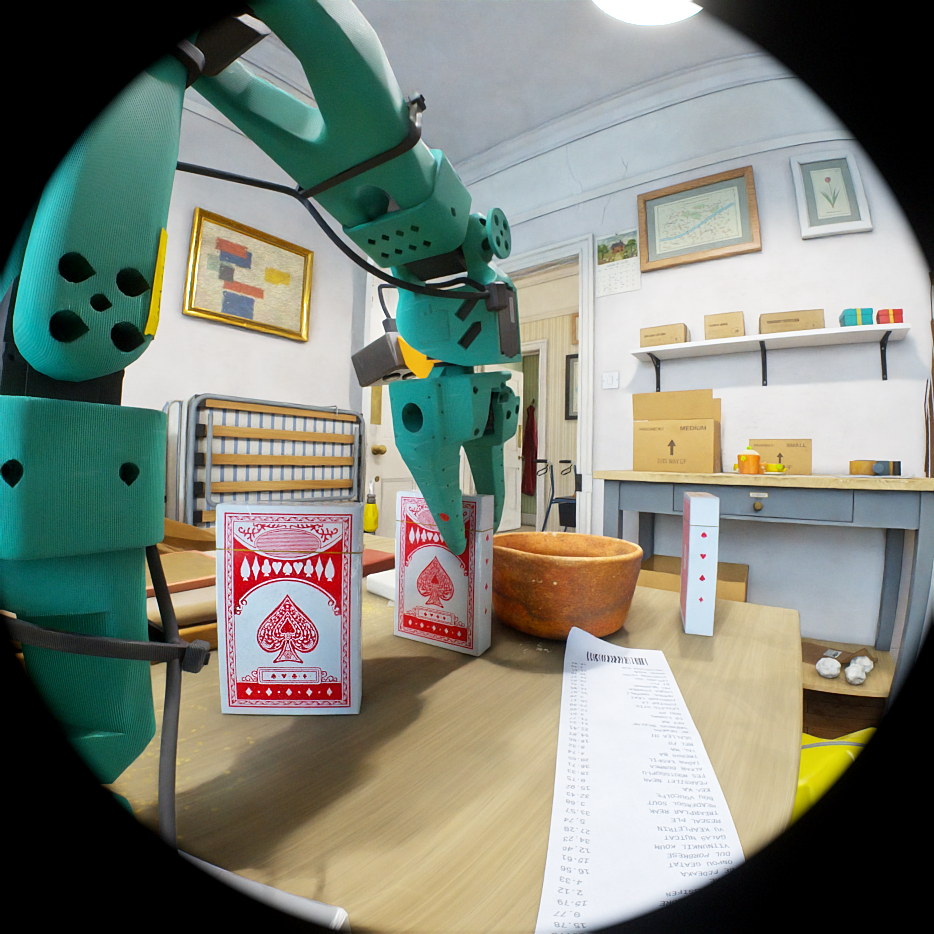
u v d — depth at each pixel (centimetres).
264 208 190.8
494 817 12.3
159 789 6.4
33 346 6.0
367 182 16.3
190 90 157.9
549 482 432.1
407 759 15.1
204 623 22.9
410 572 26.2
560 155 244.3
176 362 163.7
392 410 21.7
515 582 26.2
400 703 19.0
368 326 216.9
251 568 17.3
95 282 6.4
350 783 13.6
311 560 17.7
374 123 13.7
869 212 150.1
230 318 177.8
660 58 184.4
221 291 175.6
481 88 214.8
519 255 257.2
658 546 205.3
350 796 13.0
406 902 9.0
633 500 158.9
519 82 209.5
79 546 6.9
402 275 22.7
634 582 26.7
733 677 21.0
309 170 16.0
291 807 12.2
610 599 25.3
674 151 203.2
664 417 164.5
